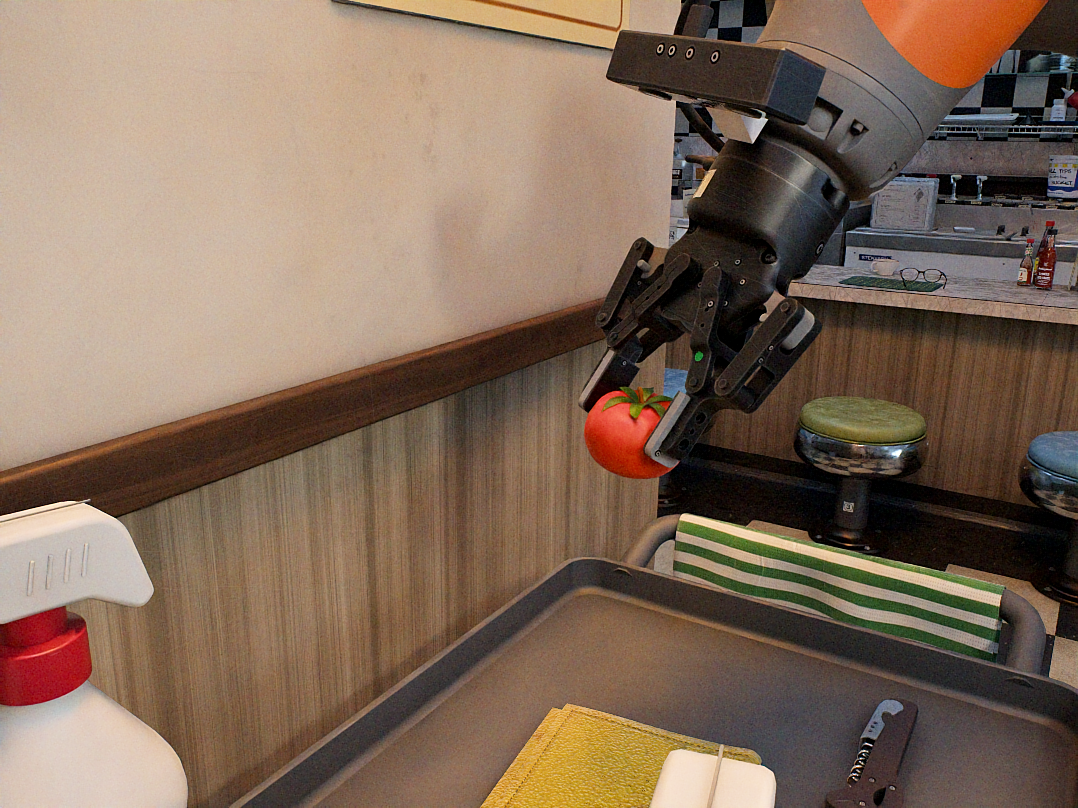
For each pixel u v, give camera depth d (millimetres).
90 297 530
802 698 711
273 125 623
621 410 498
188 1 554
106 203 530
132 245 548
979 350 2998
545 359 950
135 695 596
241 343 629
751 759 619
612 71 489
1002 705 700
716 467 3563
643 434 490
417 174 757
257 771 703
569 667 747
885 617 802
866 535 2919
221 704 661
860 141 458
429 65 748
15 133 480
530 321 920
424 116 753
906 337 3106
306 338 680
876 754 626
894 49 446
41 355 511
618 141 1043
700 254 511
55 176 502
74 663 320
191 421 589
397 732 660
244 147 606
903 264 4372
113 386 552
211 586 636
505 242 882
